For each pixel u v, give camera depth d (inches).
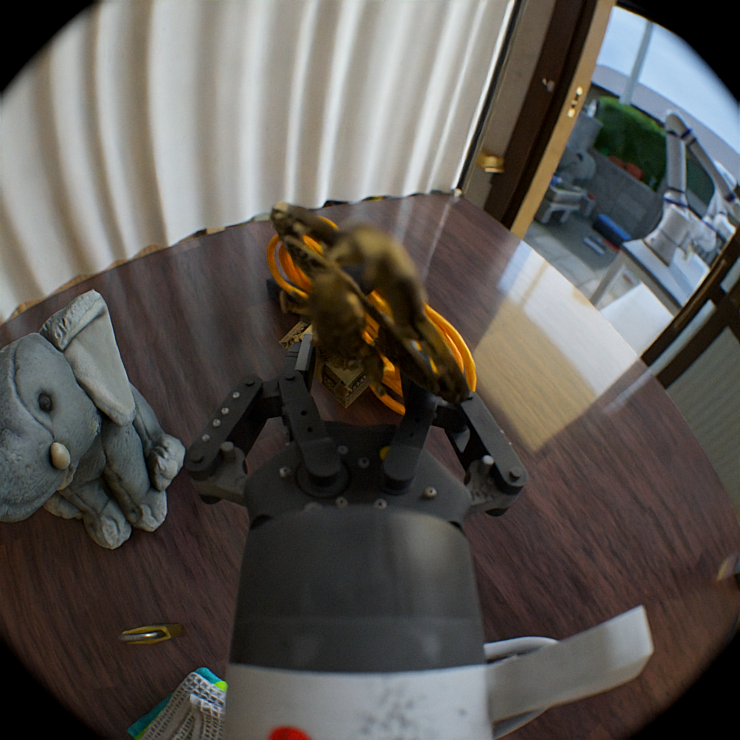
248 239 22.12
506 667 2.32
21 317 14.90
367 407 15.86
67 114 9.26
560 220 116.77
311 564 2.81
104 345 9.11
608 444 16.73
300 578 2.71
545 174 42.70
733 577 10.59
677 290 43.38
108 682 5.93
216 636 8.89
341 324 3.19
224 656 8.46
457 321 20.34
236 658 2.30
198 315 17.45
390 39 16.15
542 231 105.79
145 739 4.28
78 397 6.70
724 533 13.17
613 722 6.10
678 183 43.30
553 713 7.44
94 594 8.27
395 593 2.58
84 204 14.38
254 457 13.54
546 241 101.38
